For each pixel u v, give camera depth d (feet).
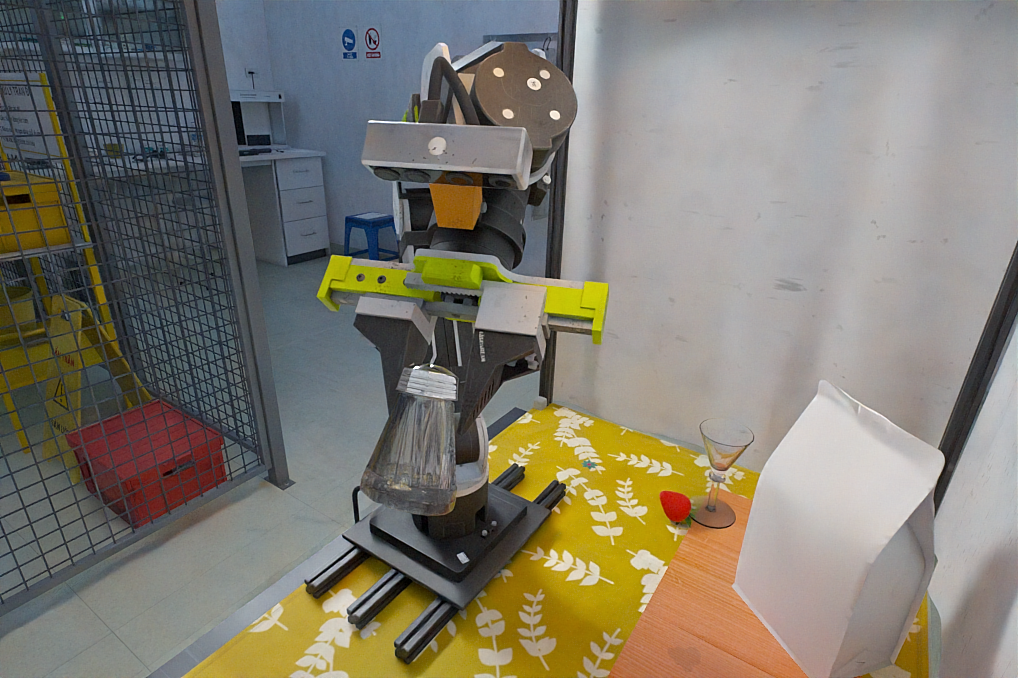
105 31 11.897
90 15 4.111
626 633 1.957
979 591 1.686
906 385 2.384
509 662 1.844
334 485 6.579
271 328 10.899
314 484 6.585
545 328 1.116
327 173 15.202
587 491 2.665
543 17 10.575
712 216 2.608
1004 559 1.564
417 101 1.509
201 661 1.827
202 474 5.763
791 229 2.437
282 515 6.086
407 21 12.272
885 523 1.565
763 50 2.288
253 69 14.706
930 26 1.983
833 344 2.498
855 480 1.674
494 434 3.113
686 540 2.372
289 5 14.048
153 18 12.565
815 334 2.526
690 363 2.912
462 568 2.030
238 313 5.627
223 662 1.815
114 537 5.719
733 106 2.411
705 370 2.883
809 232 2.403
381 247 14.941
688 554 2.298
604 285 1.116
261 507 6.194
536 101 1.050
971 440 2.203
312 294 12.814
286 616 1.981
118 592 5.097
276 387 8.725
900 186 2.168
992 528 1.776
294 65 14.611
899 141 2.132
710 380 2.887
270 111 15.001
